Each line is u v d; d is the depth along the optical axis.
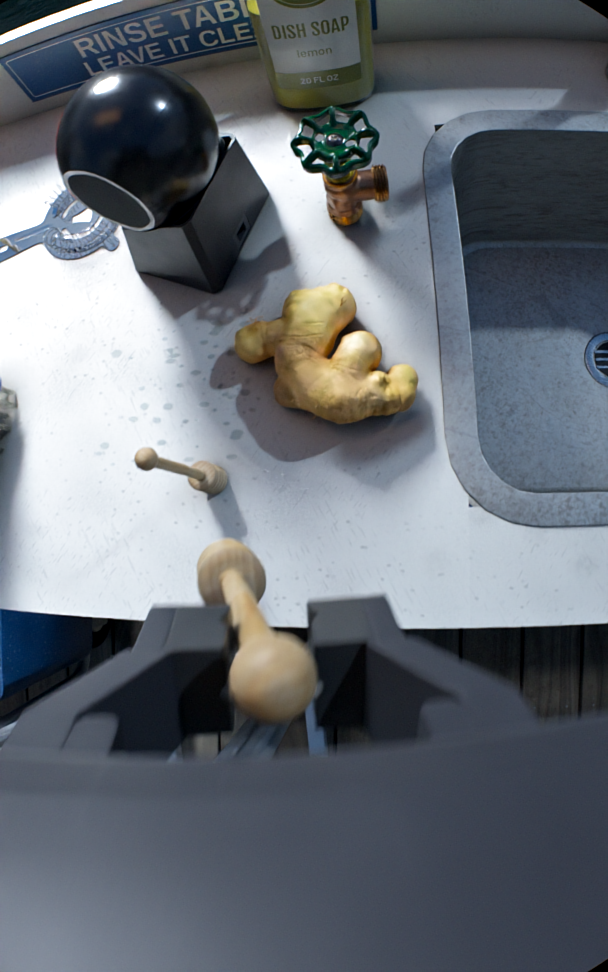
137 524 0.365
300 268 0.362
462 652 1.140
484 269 0.490
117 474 0.372
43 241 0.407
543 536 0.315
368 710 0.080
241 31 0.359
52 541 0.377
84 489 0.376
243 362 0.362
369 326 0.348
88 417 0.381
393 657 0.072
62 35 0.344
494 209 0.440
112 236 0.394
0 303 0.410
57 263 0.403
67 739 0.055
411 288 0.346
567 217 0.438
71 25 0.336
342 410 0.311
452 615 0.321
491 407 0.477
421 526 0.330
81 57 0.370
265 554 0.346
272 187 0.373
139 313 0.382
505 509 0.320
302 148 0.372
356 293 0.352
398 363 0.342
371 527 0.336
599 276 0.468
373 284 0.351
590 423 0.458
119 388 0.379
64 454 0.382
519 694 0.060
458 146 0.351
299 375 0.317
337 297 0.323
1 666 0.720
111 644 1.295
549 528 0.315
